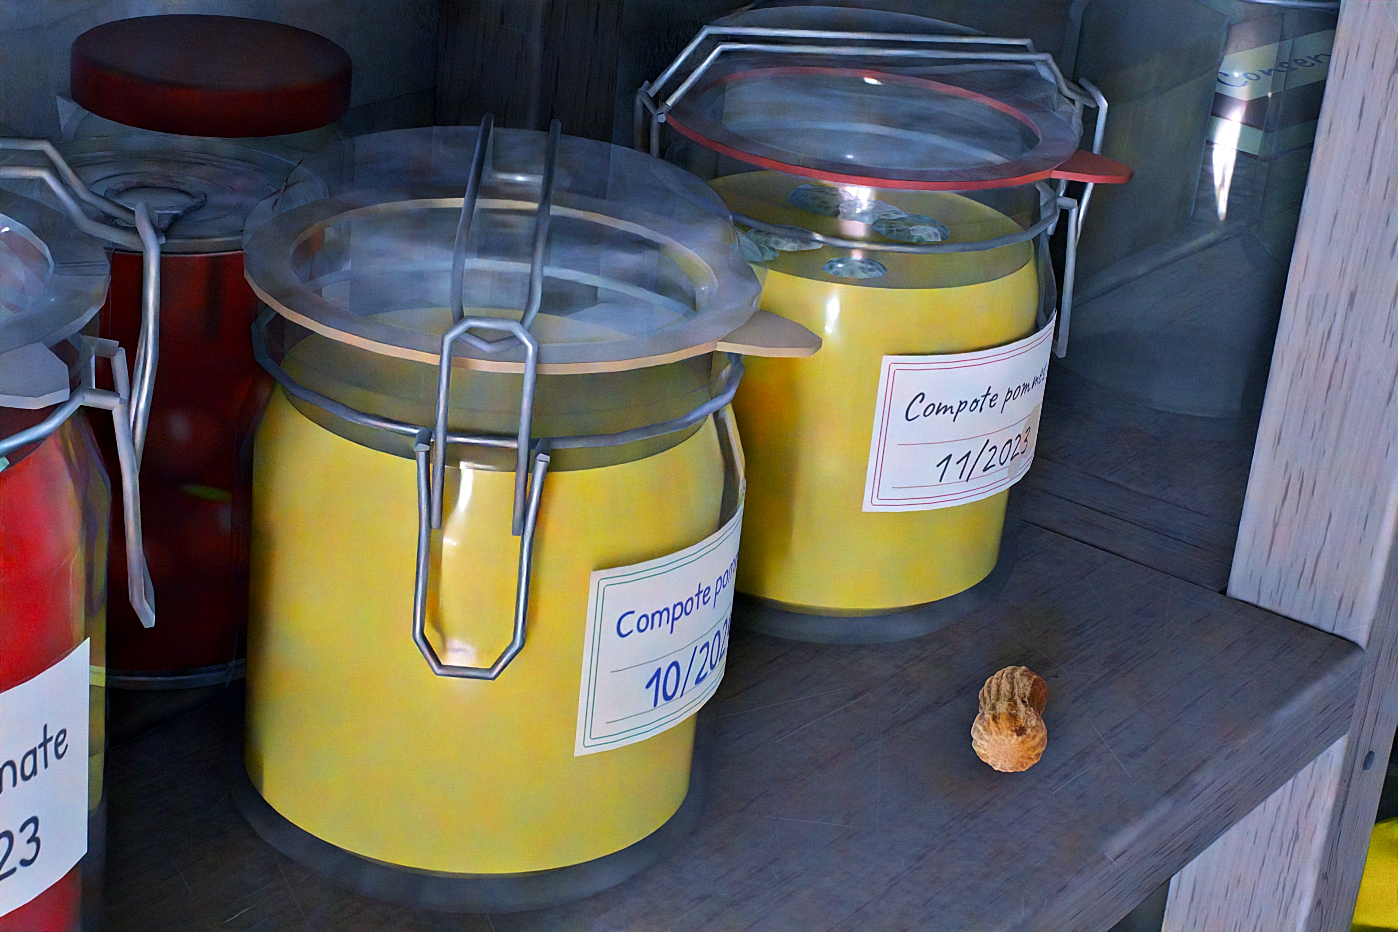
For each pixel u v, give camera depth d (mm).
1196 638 700
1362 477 695
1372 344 684
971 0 991
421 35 853
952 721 646
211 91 653
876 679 662
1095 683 671
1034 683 641
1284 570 716
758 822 595
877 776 619
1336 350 690
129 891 547
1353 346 687
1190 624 707
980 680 667
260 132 661
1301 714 677
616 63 853
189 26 703
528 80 824
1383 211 673
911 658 674
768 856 583
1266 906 747
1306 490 706
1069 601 713
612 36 846
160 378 592
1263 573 720
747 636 676
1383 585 704
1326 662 695
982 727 619
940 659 675
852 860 585
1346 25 666
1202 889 758
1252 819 742
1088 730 649
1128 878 614
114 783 584
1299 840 735
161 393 594
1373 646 713
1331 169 678
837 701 650
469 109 842
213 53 682
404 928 544
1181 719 658
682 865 576
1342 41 667
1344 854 751
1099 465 799
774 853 584
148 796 580
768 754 623
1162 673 680
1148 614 710
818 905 567
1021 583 720
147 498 603
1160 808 619
